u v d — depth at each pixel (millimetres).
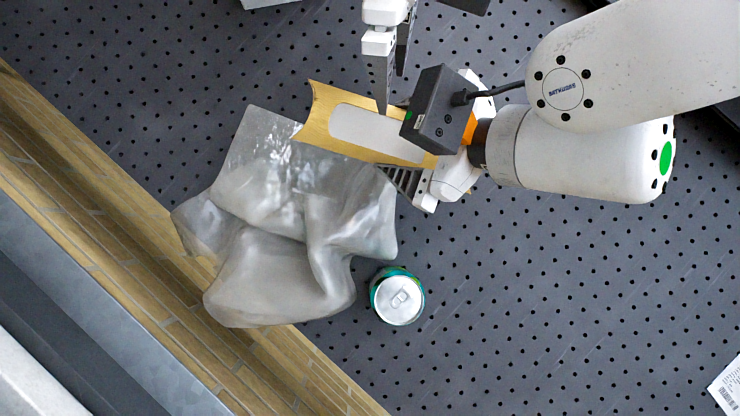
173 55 741
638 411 724
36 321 550
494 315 729
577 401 726
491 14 744
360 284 730
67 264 608
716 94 285
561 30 329
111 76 739
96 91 739
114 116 737
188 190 734
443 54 742
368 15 445
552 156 414
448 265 731
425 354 727
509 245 732
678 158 737
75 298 606
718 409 725
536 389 733
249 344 952
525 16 744
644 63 293
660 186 392
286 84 740
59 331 567
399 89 740
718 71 276
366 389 725
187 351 732
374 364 726
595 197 415
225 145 736
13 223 609
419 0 744
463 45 742
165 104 738
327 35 742
